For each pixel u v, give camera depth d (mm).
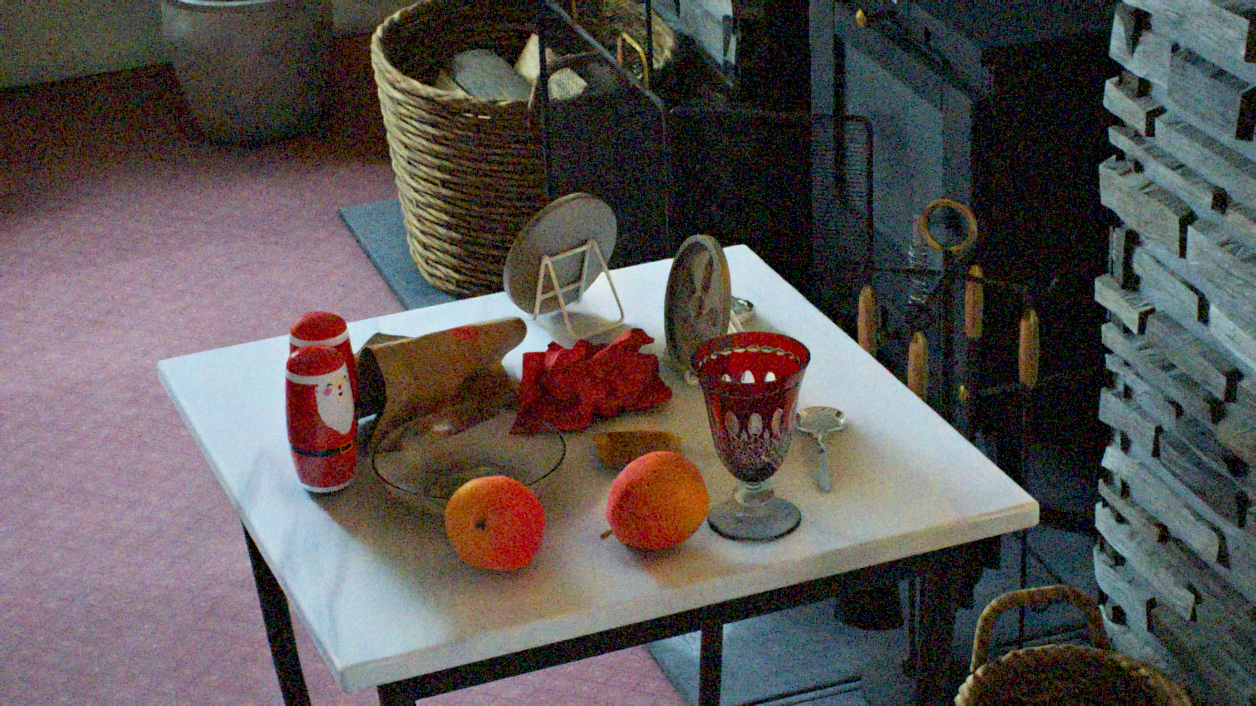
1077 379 3607
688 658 3357
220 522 3725
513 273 2451
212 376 2429
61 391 4094
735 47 4169
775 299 2528
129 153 4929
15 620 3518
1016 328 3542
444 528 2175
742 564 2109
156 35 5313
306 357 2183
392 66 4212
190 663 3412
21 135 5027
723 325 2327
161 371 2450
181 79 4930
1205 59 2889
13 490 3827
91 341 4243
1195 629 3147
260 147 4932
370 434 2309
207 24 4813
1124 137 3060
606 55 3429
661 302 2531
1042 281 3521
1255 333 2890
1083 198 3491
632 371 2338
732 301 2482
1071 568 3512
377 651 2017
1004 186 3449
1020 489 2197
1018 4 3486
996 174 3437
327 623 2054
